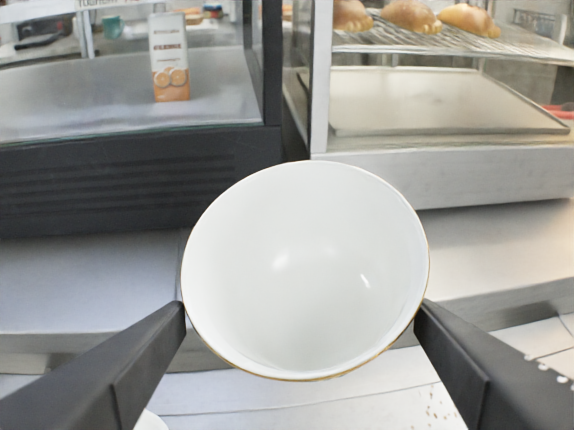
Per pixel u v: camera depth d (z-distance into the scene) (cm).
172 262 56.2
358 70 88.5
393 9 65.9
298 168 18.6
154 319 14.0
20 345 45.8
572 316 53.8
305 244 21.0
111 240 59.9
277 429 42.3
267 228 20.1
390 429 42.0
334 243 20.7
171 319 14.5
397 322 14.6
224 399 45.3
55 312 47.8
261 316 19.7
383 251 18.8
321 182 18.8
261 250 20.5
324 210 19.8
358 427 42.3
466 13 65.9
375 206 17.9
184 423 42.6
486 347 10.9
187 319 47.9
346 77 85.4
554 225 63.2
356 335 18.5
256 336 18.9
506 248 58.5
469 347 11.0
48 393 8.5
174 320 14.8
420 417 43.0
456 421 42.1
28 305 48.4
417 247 15.8
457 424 41.8
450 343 11.8
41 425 7.2
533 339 51.0
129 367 10.5
